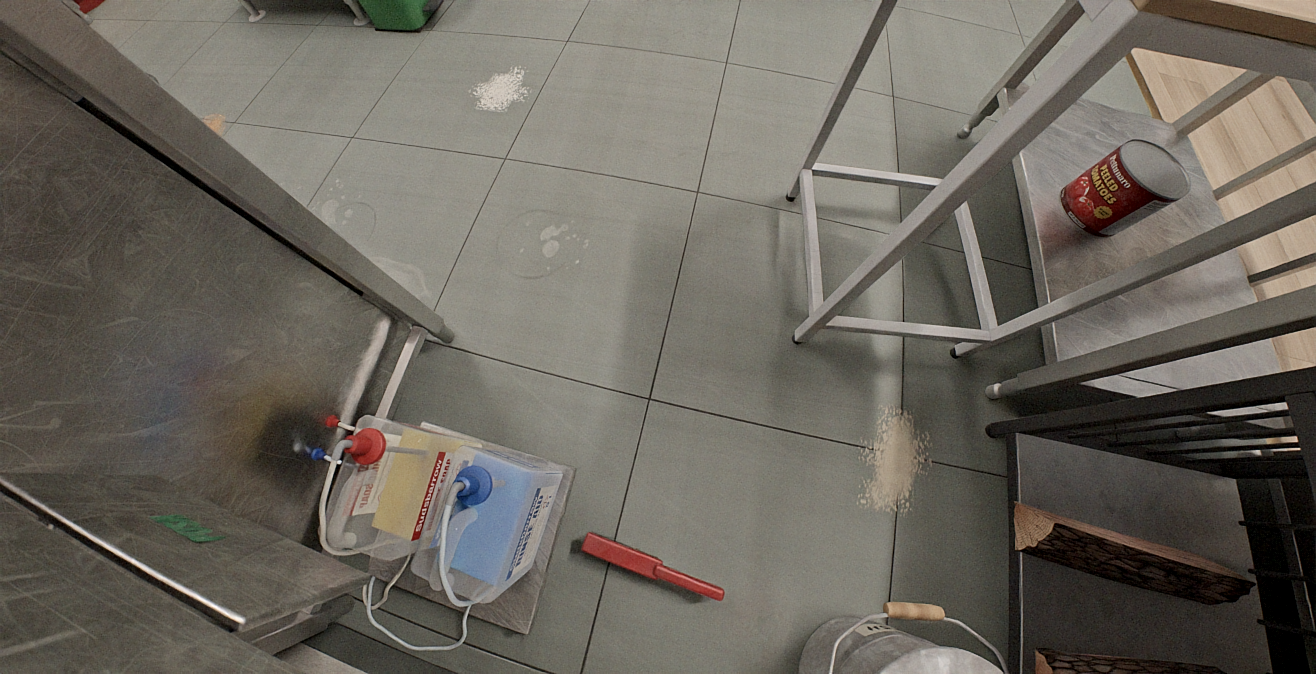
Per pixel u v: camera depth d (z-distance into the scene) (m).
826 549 0.753
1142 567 0.585
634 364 0.908
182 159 0.346
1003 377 0.868
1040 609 0.622
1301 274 0.947
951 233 1.019
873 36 0.619
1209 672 0.542
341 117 1.244
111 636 0.134
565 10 1.417
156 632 0.147
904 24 1.366
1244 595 0.601
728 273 0.986
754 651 0.691
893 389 0.869
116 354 0.349
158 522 0.228
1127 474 0.699
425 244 1.041
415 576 0.698
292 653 0.583
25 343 0.281
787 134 1.154
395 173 1.137
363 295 0.691
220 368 0.459
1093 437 0.733
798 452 0.826
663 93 1.226
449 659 0.692
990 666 0.454
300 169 1.163
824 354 0.905
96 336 0.330
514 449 0.843
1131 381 0.659
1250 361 0.663
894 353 0.900
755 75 1.253
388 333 0.778
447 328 0.906
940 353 0.896
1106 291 0.537
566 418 0.866
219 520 0.265
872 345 0.909
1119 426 0.813
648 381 0.893
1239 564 0.622
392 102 1.257
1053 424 0.662
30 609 0.129
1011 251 0.996
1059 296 0.729
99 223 0.317
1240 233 0.380
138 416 0.376
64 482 0.225
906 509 0.774
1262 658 0.561
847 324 0.789
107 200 0.320
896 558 0.740
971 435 0.823
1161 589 0.595
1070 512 0.679
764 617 0.712
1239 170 1.100
